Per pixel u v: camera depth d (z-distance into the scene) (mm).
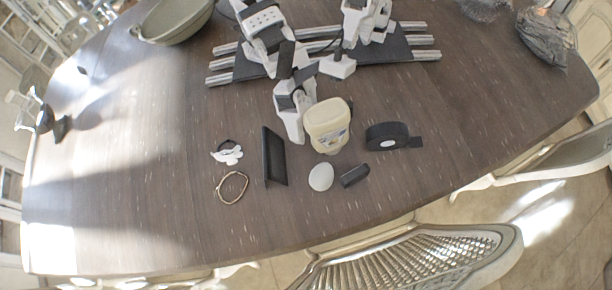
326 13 626
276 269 1058
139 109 580
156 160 506
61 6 1787
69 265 403
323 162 436
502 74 497
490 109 464
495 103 469
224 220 437
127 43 747
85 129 598
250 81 557
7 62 877
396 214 418
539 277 816
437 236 457
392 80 517
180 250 418
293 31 571
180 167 491
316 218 424
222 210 445
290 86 314
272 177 393
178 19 692
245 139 499
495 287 866
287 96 317
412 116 479
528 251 898
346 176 396
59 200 499
